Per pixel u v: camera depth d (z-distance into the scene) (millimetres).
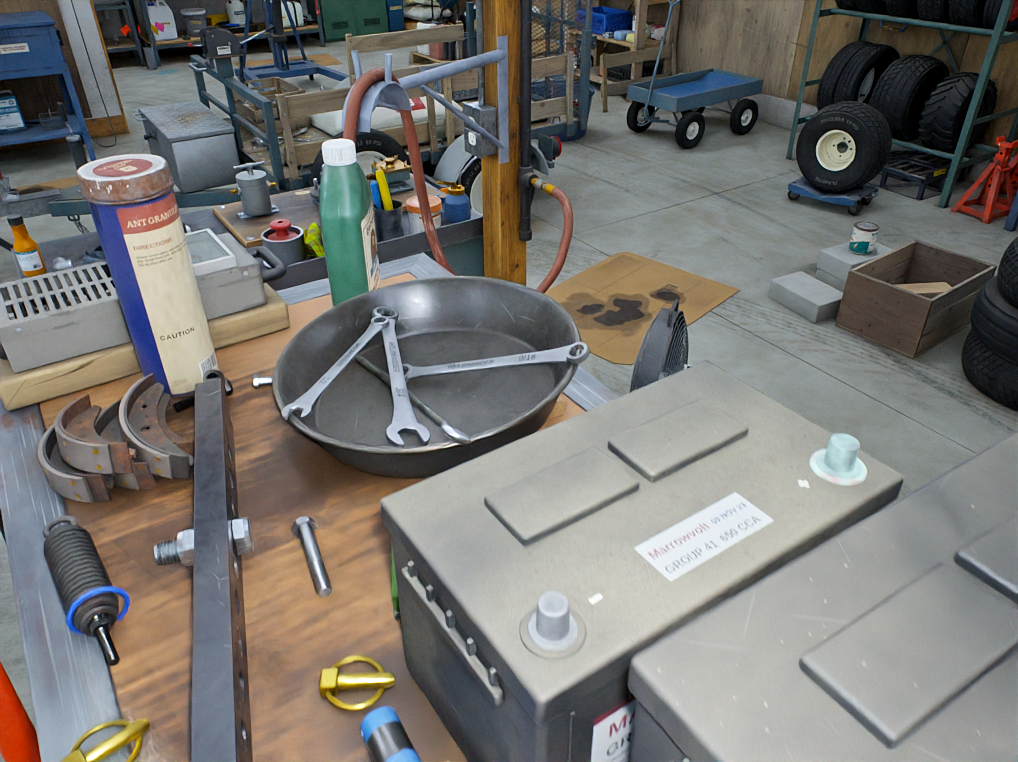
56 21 5540
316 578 647
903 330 3238
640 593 429
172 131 3736
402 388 792
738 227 4435
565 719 402
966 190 4865
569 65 4322
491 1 1814
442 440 795
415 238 2103
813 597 372
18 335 844
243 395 889
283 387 803
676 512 481
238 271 949
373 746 495
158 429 769
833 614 364
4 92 5293
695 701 327
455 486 503
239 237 2189
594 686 397
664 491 497
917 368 3194
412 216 2188
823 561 391
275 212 2329
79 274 937
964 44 4815
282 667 588
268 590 651
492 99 1936
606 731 433
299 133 4315
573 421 561
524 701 390
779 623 360
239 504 737
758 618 362
